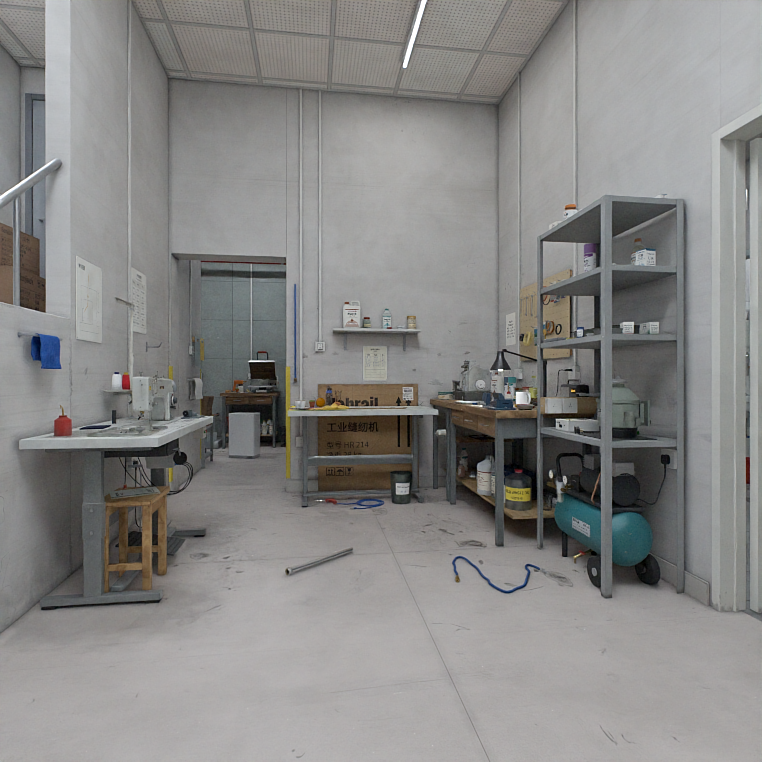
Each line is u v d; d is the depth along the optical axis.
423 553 2.863
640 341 2.395
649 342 2.463
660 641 1.905
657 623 2.045
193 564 2.696
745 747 1.358
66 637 1.937
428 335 4.604
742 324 2.161
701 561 2.251
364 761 1.310
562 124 3.495
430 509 3.822
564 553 2.803
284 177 4.418
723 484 2.148
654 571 2.383
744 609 2.162
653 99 2.565
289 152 4.424
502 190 4.593
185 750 1.349
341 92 4.490
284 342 7.906
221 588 2.388
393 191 4.557
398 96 4.564
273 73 4.227
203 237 4.320
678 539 2.327
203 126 4.320
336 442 4.461
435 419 4.521
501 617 2.097
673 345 2.424
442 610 2.160
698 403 2.268
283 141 4.417
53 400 2.368
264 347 7.862
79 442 2.087
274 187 4.406
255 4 3.446
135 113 3.474
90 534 2.189
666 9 2.470
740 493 2.159
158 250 3.994
